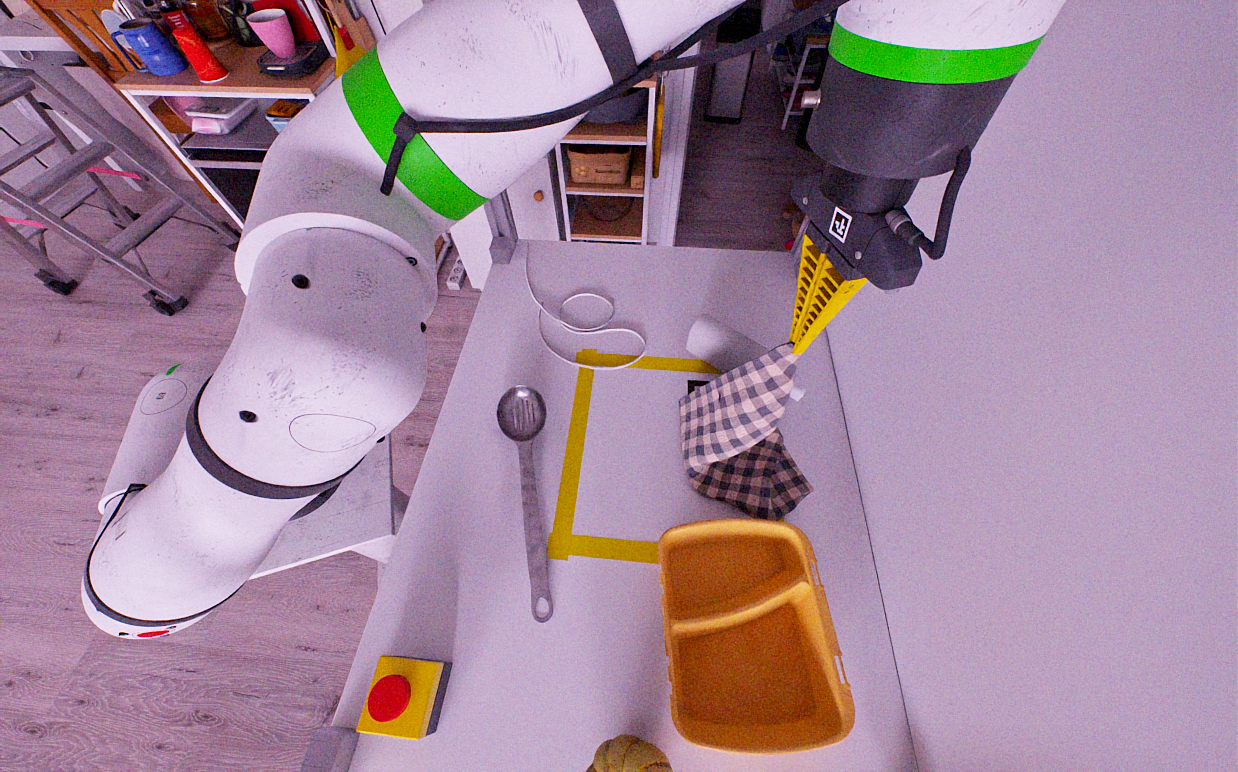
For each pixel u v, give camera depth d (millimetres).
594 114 1233
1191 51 271
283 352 224
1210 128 259
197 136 1437
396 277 285
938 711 443
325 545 655
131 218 2200
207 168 1467
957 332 455
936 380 482
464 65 280
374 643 541
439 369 1764
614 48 291
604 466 657
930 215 514
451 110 290
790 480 629
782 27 242
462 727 494
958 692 419
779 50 2877
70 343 1885
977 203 441
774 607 540
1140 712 272
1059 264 348
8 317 1977
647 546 594
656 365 753
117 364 1818
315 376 225
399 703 443
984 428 411
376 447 739
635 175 1379
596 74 304
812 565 576
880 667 515
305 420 238
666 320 807
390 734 450
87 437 1637
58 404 1719
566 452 671
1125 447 291
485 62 280
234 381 238
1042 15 204
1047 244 360
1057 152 357
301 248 261
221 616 1303
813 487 632
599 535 604
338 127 299
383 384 242
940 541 458
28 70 1562
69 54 2119
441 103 288
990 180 426
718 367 720
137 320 1948
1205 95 262
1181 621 255
